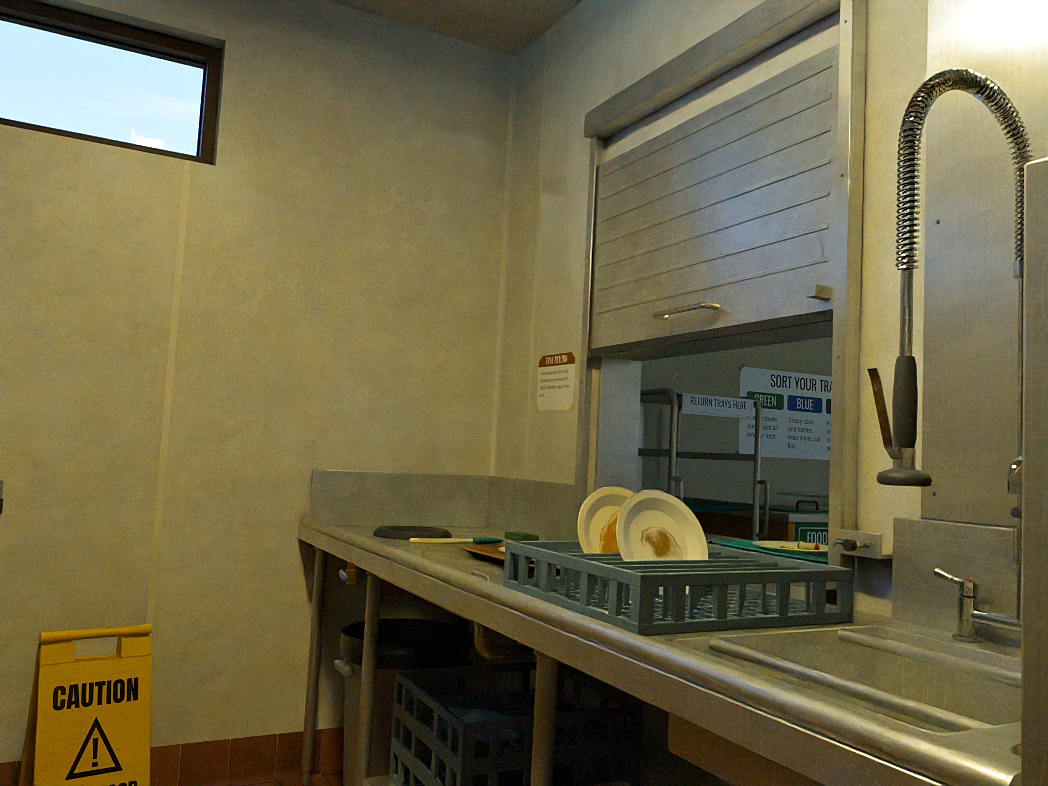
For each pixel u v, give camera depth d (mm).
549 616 1422
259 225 3015
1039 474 694
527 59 3441
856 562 1812
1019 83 1572
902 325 1309
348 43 3199
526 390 3213
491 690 3265
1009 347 1548
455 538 2681
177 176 2894
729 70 2315
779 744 952
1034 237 714
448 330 3337
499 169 3475
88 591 2712
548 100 3248
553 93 3216
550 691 1536
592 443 2773
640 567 1624
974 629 1487
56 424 2691
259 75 3038
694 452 3593
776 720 959
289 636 2998
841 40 1903
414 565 1986
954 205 1671
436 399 3300
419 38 3335
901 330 1310
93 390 2745
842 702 1055
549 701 1534
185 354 2880
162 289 2855
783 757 946
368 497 3119
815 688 1520
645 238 2539
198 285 2910
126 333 2798
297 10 3114
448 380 3327
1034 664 685
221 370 2932
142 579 2787
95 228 2769
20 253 2667
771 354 4127
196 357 2896
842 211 1860
